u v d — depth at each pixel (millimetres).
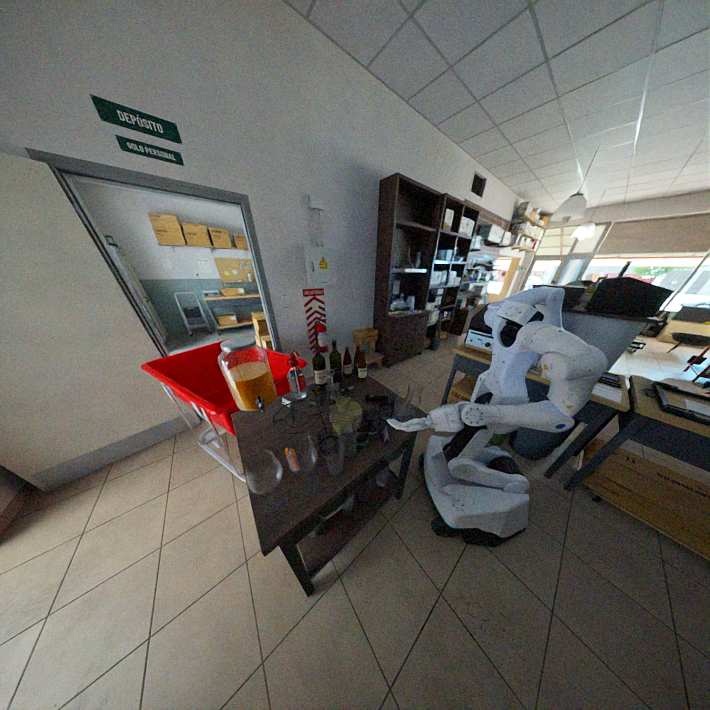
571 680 774
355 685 755
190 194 1389
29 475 1272
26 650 808
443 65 1675
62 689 736
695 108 2046
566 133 2462
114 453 1546
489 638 858
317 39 1459
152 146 1188
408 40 1497
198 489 1397
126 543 1121
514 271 6728
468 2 1275
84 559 1058
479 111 2152
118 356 1386
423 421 695
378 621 893
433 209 2669
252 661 797
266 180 1590
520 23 1377
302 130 1611
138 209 3346
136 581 989
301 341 2393
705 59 1580
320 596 957
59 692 731
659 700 742
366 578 1016
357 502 1155
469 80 1801
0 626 860
